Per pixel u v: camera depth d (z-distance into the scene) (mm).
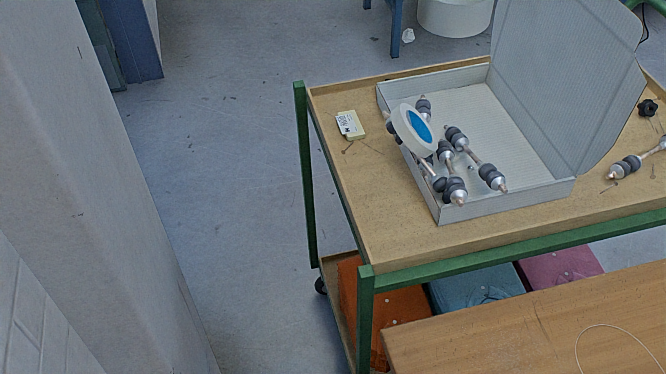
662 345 843
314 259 1791
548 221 1022
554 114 1090
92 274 709
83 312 760
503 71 1245
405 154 1153
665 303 889
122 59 2608
